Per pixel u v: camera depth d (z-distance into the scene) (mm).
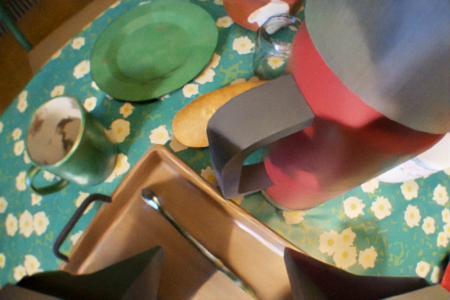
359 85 74
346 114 92
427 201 327
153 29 351
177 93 326
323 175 143
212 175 297
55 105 208
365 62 67
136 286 68
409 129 87
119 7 360
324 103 95
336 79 88
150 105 315
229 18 383
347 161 115
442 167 217
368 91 73
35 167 187
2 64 1050
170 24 358
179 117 271
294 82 105
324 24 73
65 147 254
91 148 216
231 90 282
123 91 298
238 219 274
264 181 217
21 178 249
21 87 1030
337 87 89
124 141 293
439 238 311
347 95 88
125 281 66
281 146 157
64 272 185
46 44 648
